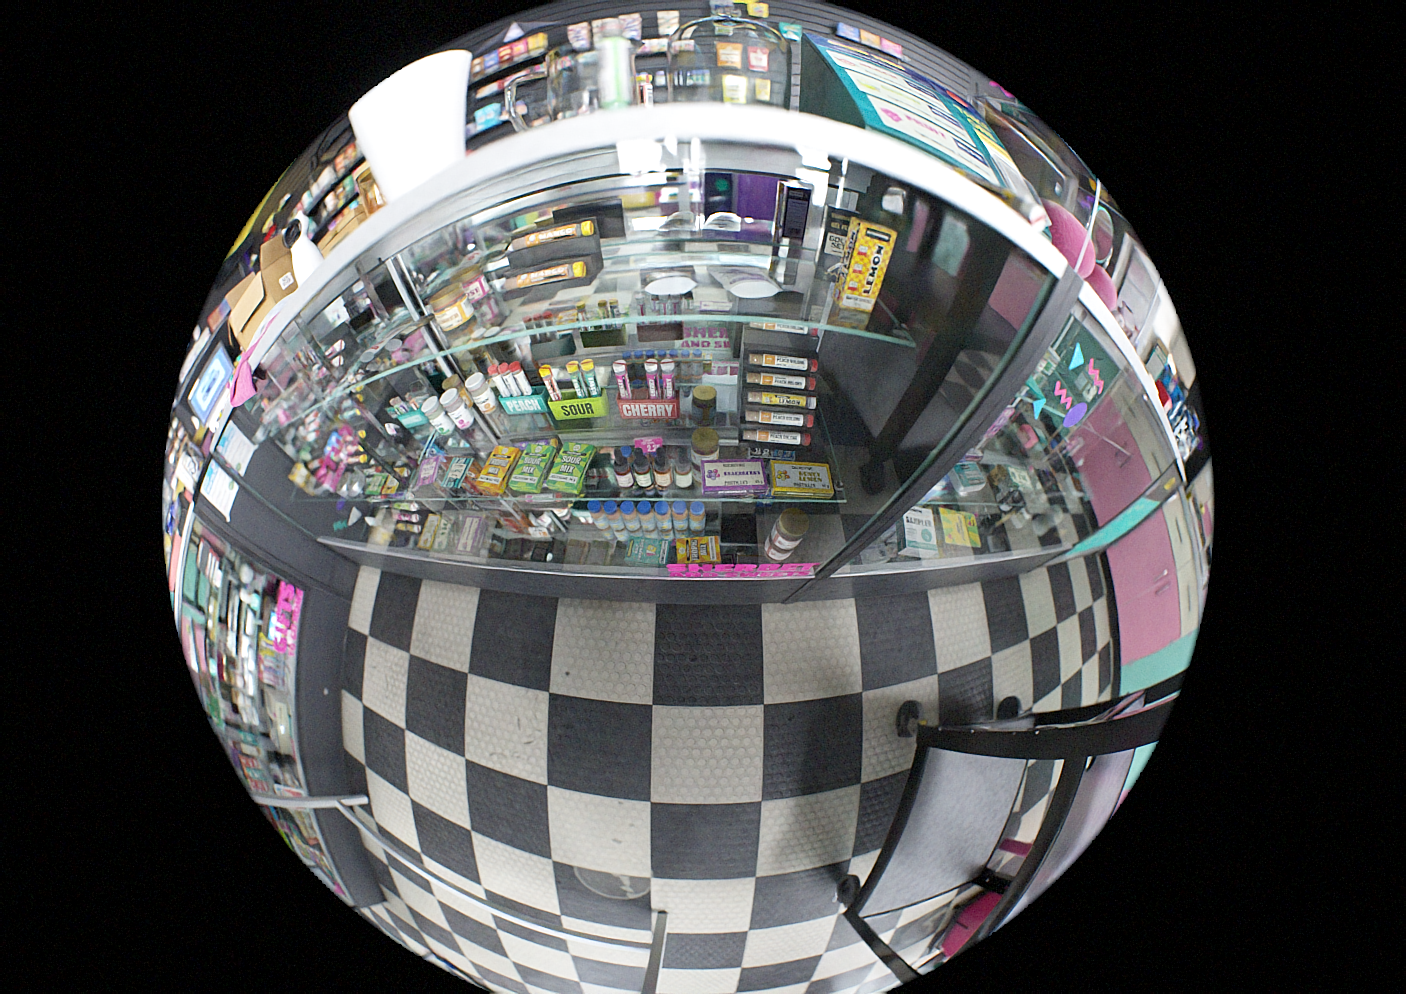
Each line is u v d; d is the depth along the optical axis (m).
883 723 0.693
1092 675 0.517
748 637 0.848
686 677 0.799
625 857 0.519
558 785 0.632
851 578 0.671
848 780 0.619
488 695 0.750
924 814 0.393
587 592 0.812
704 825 0.583
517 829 0.533
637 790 0.639
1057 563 0.857
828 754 0.668
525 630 0.855
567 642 0.843
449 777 0.588
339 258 0.071
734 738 0.713
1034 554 0.614
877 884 0.292
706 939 0.315
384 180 0.053
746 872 0.486
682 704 0.763
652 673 0.805
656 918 0.360
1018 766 0.370
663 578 0.641
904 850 0.343
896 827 0.401
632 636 0.855
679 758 0.688
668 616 0.882
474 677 0.773
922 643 0.797
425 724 0.669
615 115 0.060
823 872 0.453
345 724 0.576
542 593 0.875
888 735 0.672
